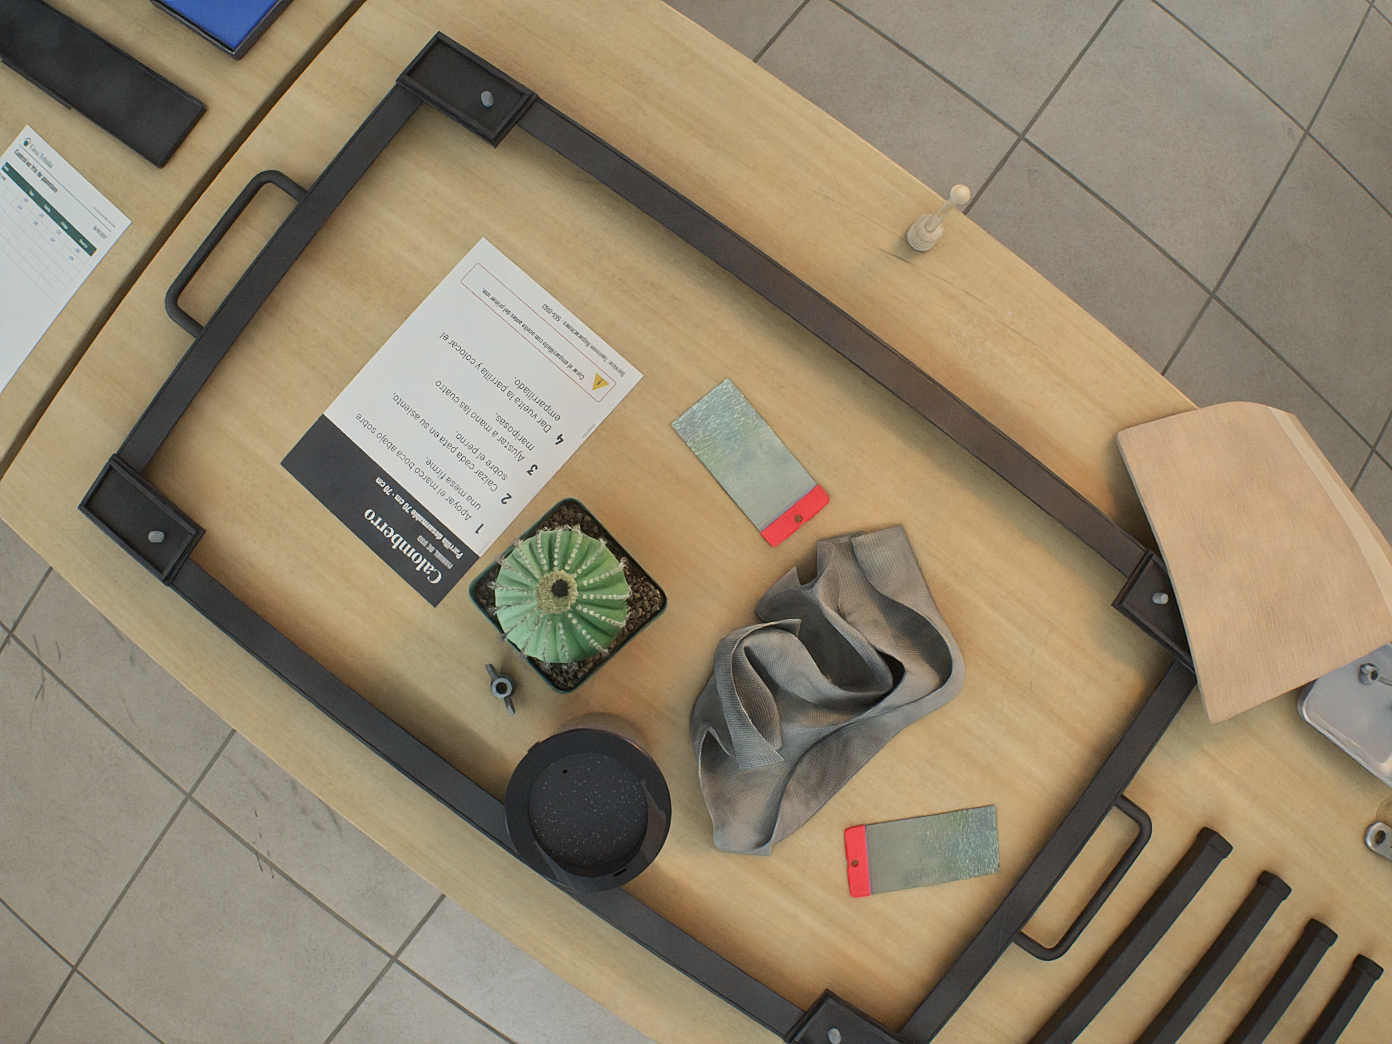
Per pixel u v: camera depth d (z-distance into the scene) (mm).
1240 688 718
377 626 756
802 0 1671
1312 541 750
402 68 769
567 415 761
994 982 751
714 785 735
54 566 755
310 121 767
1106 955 745
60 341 780
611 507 760
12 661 1623
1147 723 734
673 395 763
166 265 763
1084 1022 727
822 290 767
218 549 757
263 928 1614
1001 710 758
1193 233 1665
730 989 725
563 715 755
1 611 1625
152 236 784
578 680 681
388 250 765
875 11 1671
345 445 759
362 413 760
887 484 762
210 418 760
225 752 1623
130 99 786
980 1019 750
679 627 758
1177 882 734
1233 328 1660
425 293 764
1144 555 735
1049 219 1662
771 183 769
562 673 681
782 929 751
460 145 768
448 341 762
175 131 785
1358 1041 751
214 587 731
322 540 758
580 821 601
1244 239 1667
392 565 757
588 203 767
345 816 752
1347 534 767
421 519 758
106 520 727
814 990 750
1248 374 1658
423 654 756
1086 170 1666
